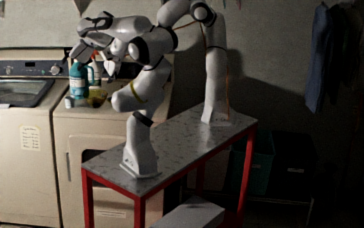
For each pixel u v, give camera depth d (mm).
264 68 3177
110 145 2845
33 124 2929
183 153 2379
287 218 3421
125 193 2169
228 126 2605
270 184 3410
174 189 3773
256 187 3289
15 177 3193
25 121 2928
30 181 3187
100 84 3114
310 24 2909
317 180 3357
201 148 2418
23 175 3170
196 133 2556
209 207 3016
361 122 3219
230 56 3185
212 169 3277
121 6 3136
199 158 2351
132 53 1803
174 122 2671
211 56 2410
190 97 3432
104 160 2342
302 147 3416
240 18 3010
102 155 2382
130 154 2224
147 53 1785
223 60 2404
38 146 3015
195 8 2246
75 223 3291
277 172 3180
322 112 3258
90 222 2499
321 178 3332
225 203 3600
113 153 2396
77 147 2898
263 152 3511
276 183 3233
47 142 2985
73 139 2871
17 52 3330
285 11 2903
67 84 3211
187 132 2567
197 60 3256
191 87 3385
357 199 3516
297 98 3245
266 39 3052
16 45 3454
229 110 2599
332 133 3331
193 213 2970
